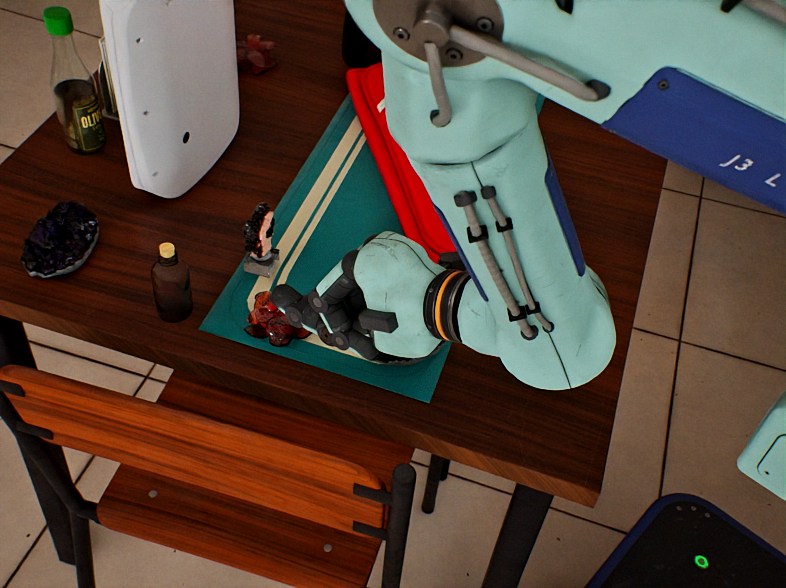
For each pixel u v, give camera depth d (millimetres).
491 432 958
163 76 1019
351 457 1268
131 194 1159
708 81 387
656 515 1469
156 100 1029
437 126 453
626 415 1919
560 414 980
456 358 1021
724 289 2191
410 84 448
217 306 1042
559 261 591
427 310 735
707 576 1408
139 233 1114
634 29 380
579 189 1235
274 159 1228
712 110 392
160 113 1044
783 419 651
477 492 1766
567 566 1681
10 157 1186
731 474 1844
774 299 2181
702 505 1489
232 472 927
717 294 2178
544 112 1346
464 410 974
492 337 717
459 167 499
